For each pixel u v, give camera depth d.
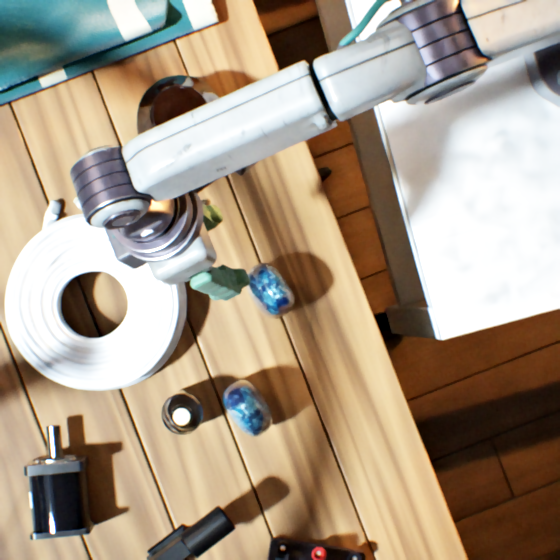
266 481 1.468
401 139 1.544
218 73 1.473
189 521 1.464
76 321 1.462
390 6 1.545
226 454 1.467
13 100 1.463
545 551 2.036
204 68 1.472
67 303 1.462
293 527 1.469
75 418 1.460
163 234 1.103
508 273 1.547
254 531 1.467
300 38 2.031
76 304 1.462
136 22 1.423
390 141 1.543
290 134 1.017
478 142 1.548
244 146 1.008
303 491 1.470
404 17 1.000
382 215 1.824
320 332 1.473
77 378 1.406
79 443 1.460
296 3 2.032
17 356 1.459
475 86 1.548
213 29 1.473
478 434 2.034
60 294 1.419
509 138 1.549
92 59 1.449
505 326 2.038
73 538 1.459
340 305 1.475
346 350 1.474
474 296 1.545
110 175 1.021
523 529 2.035
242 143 1.003
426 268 1.543
